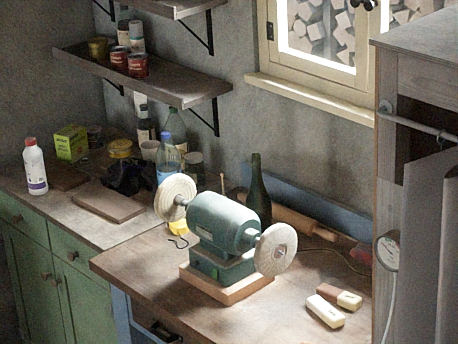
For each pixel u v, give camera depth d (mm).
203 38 3213
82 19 3655
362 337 2517
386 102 1816
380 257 1945
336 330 2551
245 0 2983
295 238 2590
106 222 3176
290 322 2594
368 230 2892
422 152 1993
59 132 3572
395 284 1957
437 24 1817
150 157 3476
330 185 2985
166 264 2888
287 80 2999
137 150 3650
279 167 3147
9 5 3428
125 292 2826
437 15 1863
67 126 3617
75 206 3287
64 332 3539
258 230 2663
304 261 2858
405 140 1859
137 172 3404
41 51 3577
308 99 2878
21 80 3558
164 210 2828
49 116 3692
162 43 3404
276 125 3083
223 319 2625
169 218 2852
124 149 3576
